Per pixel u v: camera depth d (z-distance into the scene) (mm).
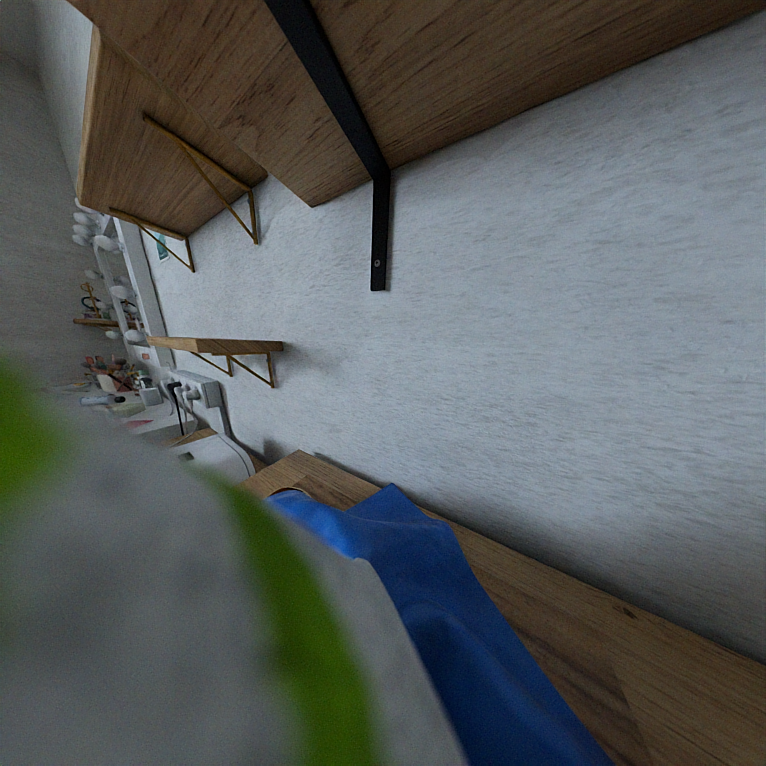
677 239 112
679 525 140
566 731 88
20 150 890
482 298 172
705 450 125
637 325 128
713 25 89
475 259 168
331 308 265
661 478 139
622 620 140
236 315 403
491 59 106
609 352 139
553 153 129
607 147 117
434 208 174
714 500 128
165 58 110
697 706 104
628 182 116
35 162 927
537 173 136
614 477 153
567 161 127
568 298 143
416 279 198
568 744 69
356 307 244
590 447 157
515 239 151
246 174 262
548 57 104
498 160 144
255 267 332
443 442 226
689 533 138
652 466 140
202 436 554
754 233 99
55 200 992
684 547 141
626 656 122
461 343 190
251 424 491
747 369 110
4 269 910
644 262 121
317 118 141
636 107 108
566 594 155
